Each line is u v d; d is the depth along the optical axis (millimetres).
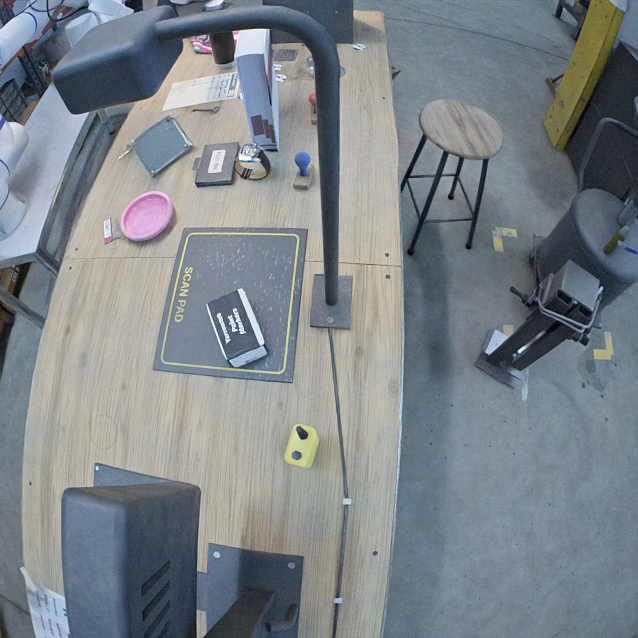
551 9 3214
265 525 608
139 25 232
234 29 245
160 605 230
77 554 162
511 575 1318
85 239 819
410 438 1565
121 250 801
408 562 1380
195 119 941
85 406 681
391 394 682
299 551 590
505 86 2366
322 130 354
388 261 770
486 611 1263
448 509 1453
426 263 1837
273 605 524
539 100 2326
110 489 223
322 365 703
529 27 2856
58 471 633
